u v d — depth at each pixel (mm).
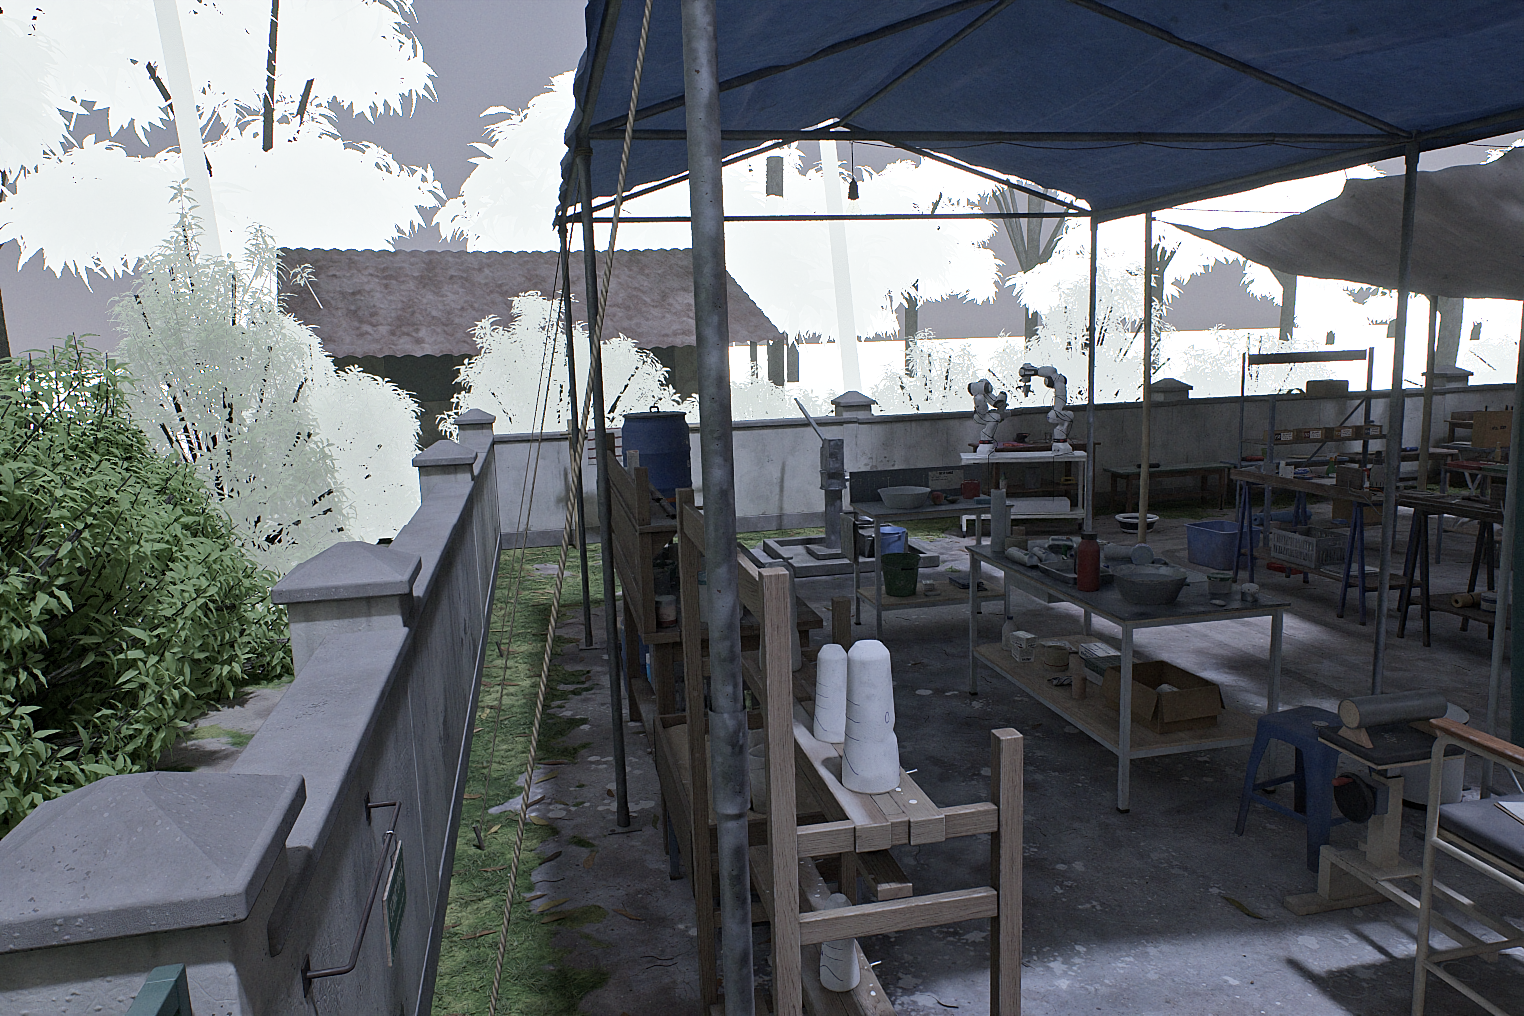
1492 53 3537
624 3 2430
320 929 1769
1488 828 2560
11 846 1328
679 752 3417
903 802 1752
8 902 1229
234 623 5587
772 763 1623
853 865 2751
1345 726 3141
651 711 4743
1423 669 5636
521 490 9841
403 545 4238
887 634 6647
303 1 22611
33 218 17188
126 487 4667
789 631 1595
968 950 3211
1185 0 3821
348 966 1663
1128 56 4358
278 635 6791
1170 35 4059
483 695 5742
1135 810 4105
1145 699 4206
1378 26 3476
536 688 5830
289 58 22817
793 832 1648
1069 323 13011
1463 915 3307
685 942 3306
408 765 2921
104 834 1306
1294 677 5579
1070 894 3510
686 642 2562
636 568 3849
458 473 6321
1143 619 3944
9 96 15066
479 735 5147
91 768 4285
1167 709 4139
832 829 1671
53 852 1282
